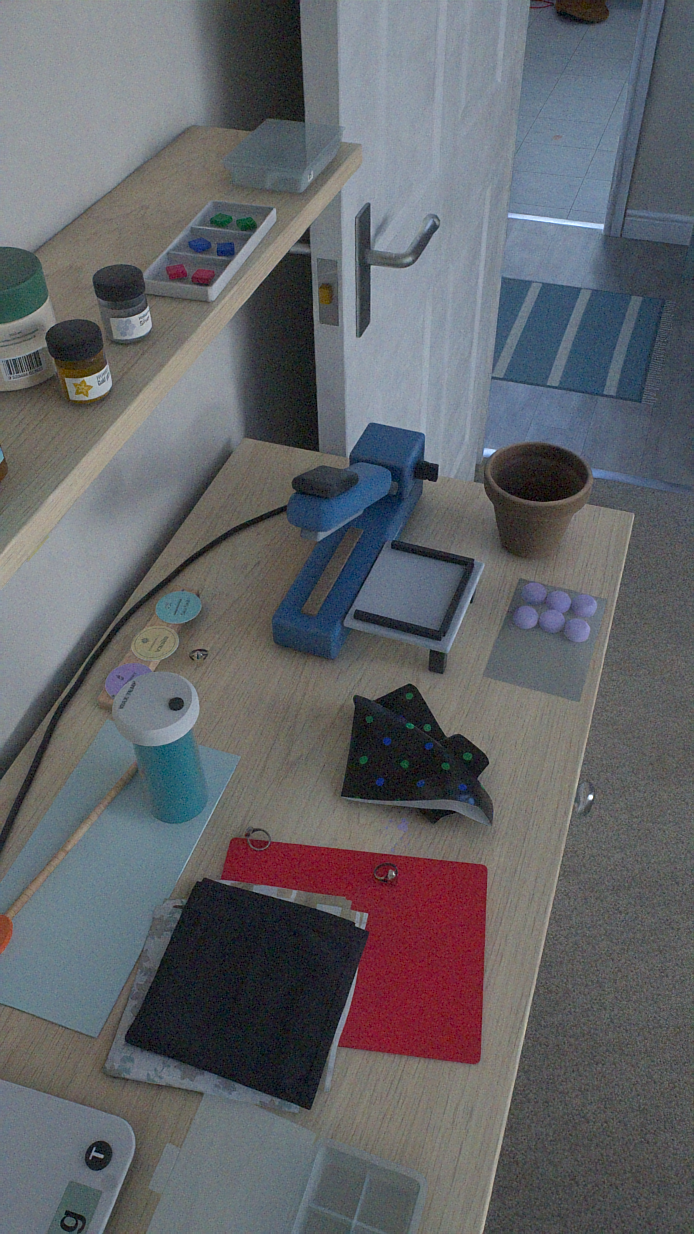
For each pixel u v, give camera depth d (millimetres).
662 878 1666
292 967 741
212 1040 703
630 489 2415
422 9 1150
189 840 837
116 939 774
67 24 771
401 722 879
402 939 770
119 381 653
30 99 749
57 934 778
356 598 980
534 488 1100
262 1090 680
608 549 1095
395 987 743
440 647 932
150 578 1072
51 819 854
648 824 1741
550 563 1080
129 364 668
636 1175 1348
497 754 898
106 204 855
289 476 1197
